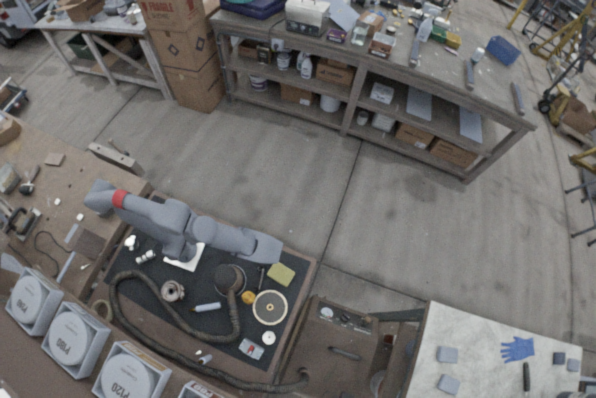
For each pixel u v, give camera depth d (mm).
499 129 2583
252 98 2389
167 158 2209
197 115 2447
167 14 1533
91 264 905
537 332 1587
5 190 987
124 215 632
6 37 3010
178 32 1667
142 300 882
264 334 816
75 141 2287
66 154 1144
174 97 2520
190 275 935
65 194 1040
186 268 932
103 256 942
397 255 1889
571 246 1937
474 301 1727
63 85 2719
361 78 1744
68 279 868
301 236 1936
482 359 805
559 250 1918
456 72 1532
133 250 931
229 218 1979
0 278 584
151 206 537
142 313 861
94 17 1915
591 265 1840
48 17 1962
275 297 913
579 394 605
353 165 2244
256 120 2431
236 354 818
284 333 862
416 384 777
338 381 1010
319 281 1791
